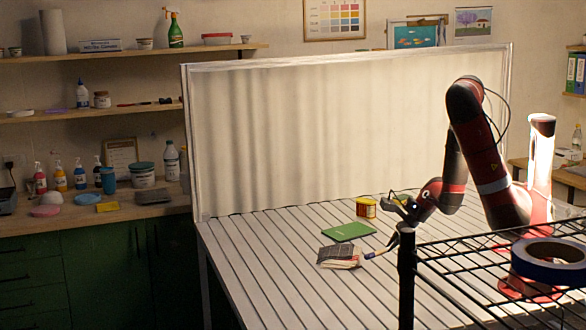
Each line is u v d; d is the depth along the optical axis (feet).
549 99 13.760
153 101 11.052
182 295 10.176
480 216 8.980
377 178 10.183
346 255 7.496
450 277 7.025
